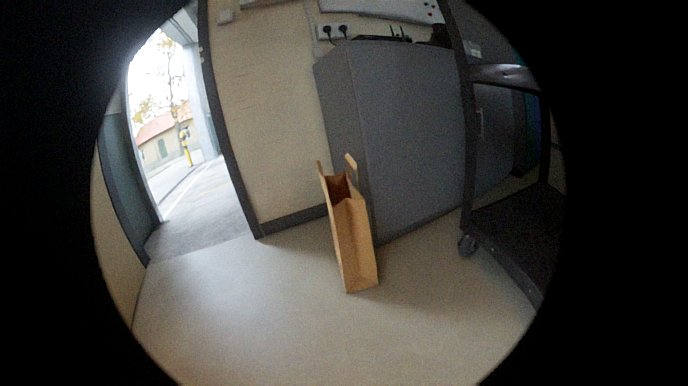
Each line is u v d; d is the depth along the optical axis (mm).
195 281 855
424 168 782
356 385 381
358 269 678
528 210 517
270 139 971
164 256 1098
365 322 570
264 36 765
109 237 631
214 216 1526
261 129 939
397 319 551
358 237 625
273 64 838
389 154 709
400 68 604
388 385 360
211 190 2216
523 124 890
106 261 530
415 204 833
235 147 929
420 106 679
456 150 811
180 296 758
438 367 360
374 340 505
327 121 955
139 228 1301
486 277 565
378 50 560
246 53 775
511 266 382
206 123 4449
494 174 990
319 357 484
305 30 809
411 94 651
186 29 2549
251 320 635
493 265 596
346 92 659
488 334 375
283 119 955
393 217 817
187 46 3365
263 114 916
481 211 611
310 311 648
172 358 427
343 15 819
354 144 750
